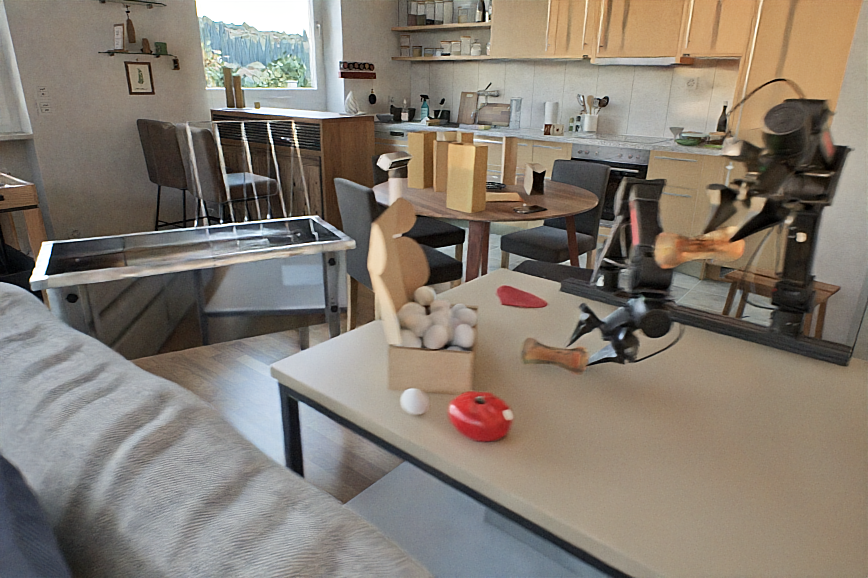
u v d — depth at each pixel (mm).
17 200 2751
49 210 3589
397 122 5524
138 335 1844
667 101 4369
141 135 3763
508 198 2705
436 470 963
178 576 656
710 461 930
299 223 2405
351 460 2039
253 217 4240
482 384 1153
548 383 1161
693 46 3858
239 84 4165
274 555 639
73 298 1693
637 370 1220
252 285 1979
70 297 1689
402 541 1391
